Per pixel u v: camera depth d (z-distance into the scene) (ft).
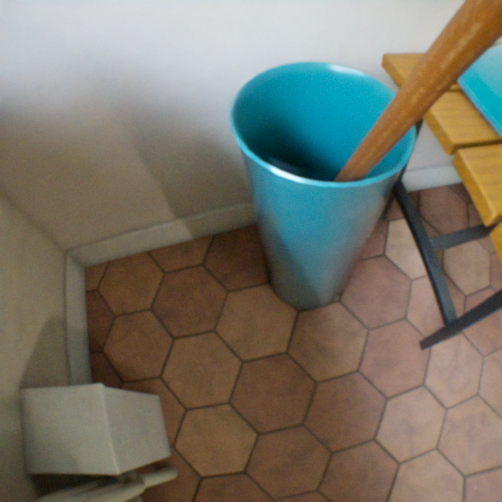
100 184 1.951
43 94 1.239
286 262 1.724
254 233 2.684
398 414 2.008
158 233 2.530
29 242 1.991
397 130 0.645
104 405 1.425
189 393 2.254
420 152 2.244
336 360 2.231
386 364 2.167
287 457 1.998
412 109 0.544
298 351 2.290
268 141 1.600
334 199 1.103
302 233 1.369
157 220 2.445
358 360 2.209
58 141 1.540
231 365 2.304
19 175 1.646
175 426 2.164
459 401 1.952
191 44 1.249
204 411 2.193
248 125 1.348
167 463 2.053
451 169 2.438
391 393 2.078
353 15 1.185
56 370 1.953
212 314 2.466
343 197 1.091
